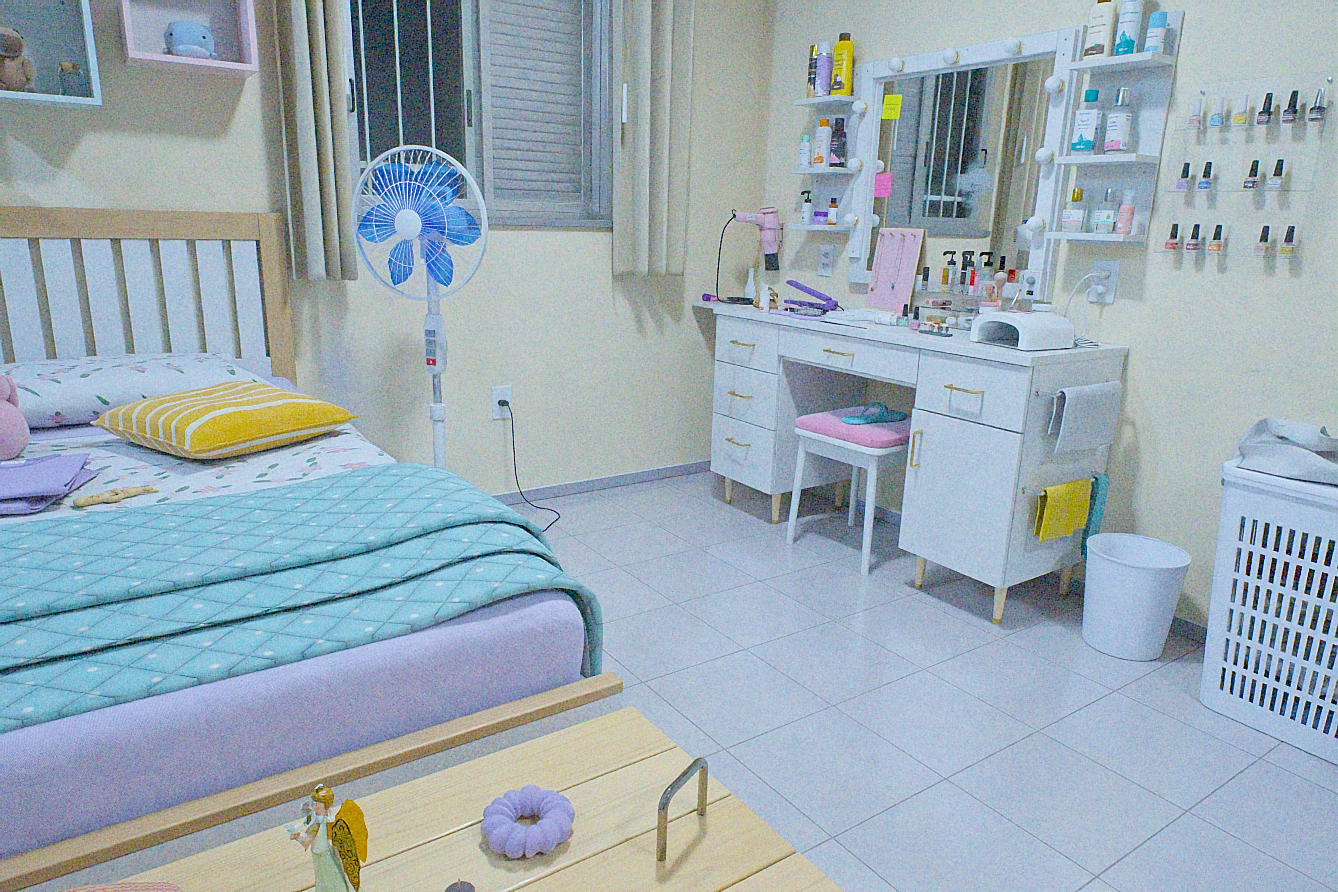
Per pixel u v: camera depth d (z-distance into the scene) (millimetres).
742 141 3495
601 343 3334
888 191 2979
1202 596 2307
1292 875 1485
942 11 2745
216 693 924
